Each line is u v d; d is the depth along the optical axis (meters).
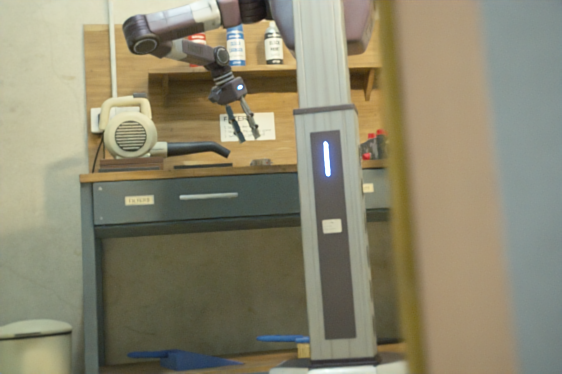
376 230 3.508
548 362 0.515
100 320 3.233
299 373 2.246
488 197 0.540
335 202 2.297
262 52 3.525
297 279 3.424
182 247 3.369
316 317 2.267
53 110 3.370
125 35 2.584
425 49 0.642
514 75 0.540
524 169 0.531
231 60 3.386
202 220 2.788
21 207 3.294
